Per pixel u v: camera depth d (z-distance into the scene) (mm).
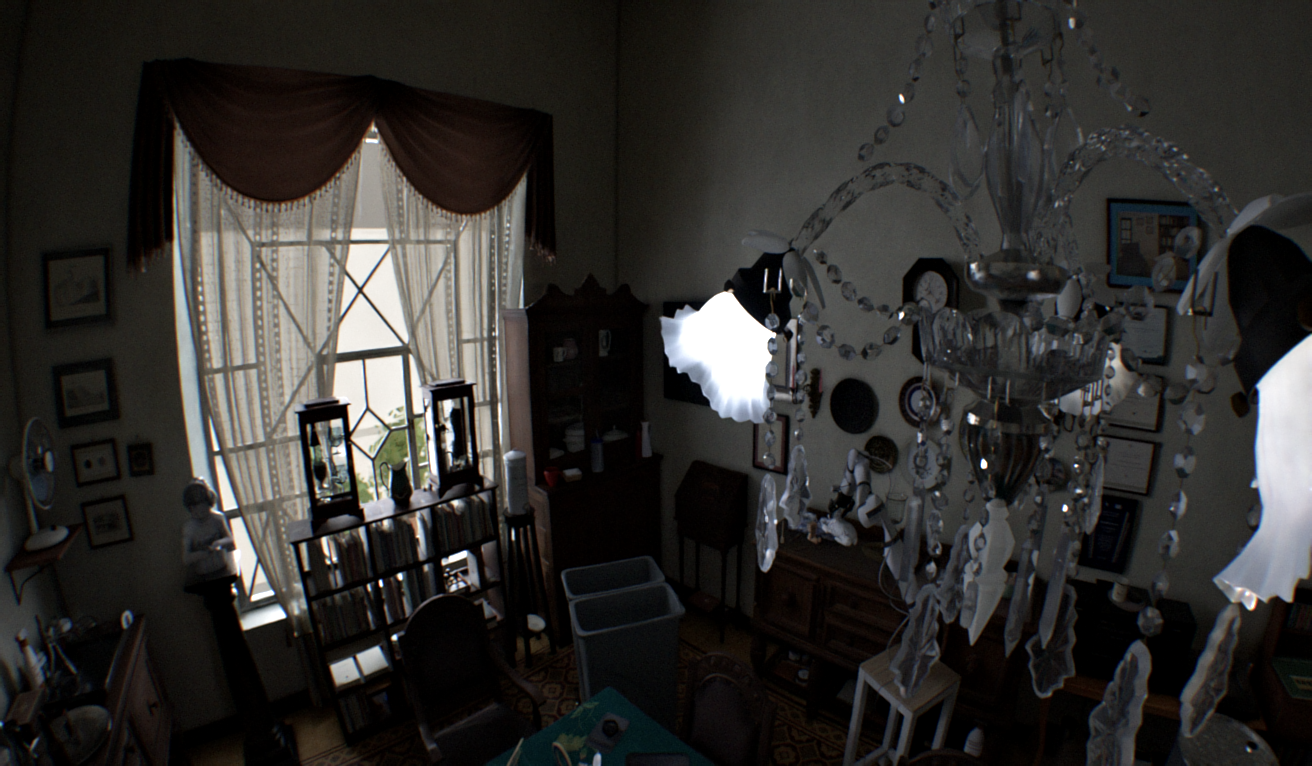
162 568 1598
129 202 1292
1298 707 832
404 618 2316
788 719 2517
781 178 2844
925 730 2017
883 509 1815
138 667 1211
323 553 1981
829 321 2740
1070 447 1881
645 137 3591
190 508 1508
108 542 1357
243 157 1687
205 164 1551
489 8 2800
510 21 2939
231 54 1654
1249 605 120
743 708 1545
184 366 1726
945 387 344
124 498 1437
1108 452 1741
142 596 1496
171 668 1586
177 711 1580
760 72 2840
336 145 2045
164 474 1625
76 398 1231
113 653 1084
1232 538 1311
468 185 2710
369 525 2162
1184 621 1285
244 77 1605
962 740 2038
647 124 3563
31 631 833
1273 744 920
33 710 620
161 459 1612
